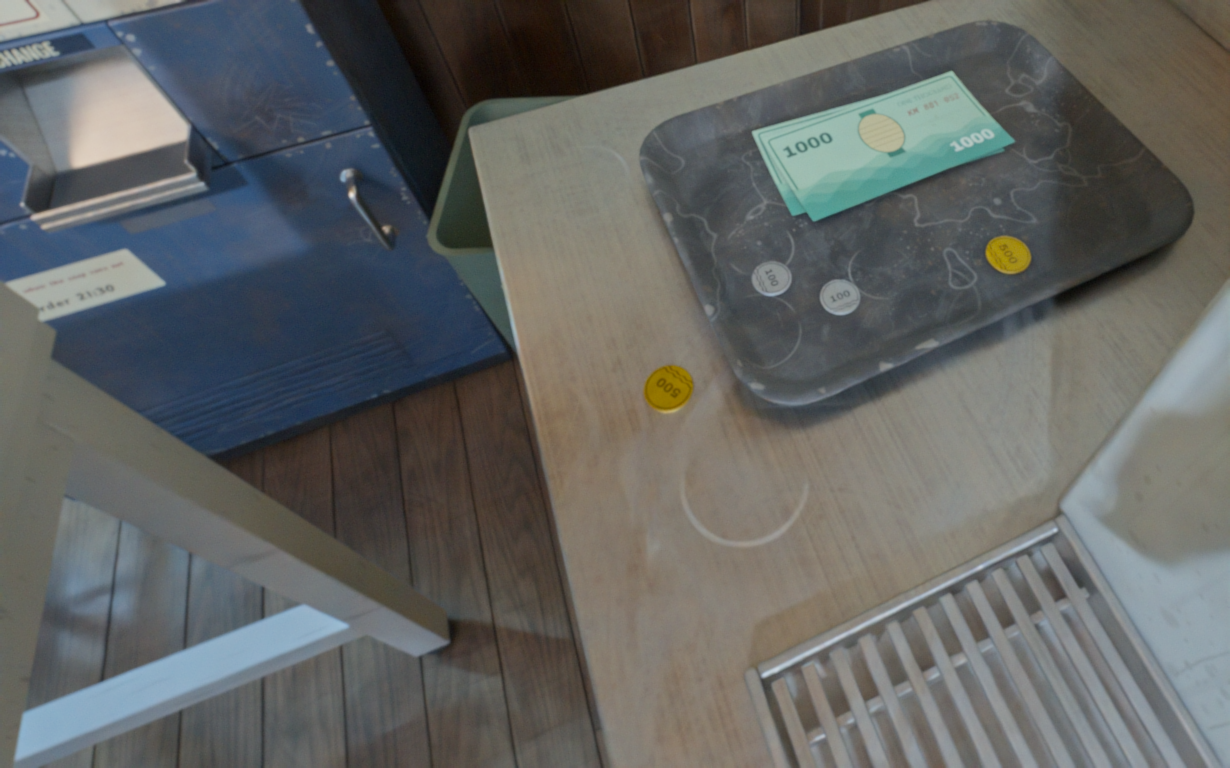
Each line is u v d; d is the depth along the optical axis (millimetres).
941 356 426
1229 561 251
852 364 415
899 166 503
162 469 591
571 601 1125
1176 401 251
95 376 972
